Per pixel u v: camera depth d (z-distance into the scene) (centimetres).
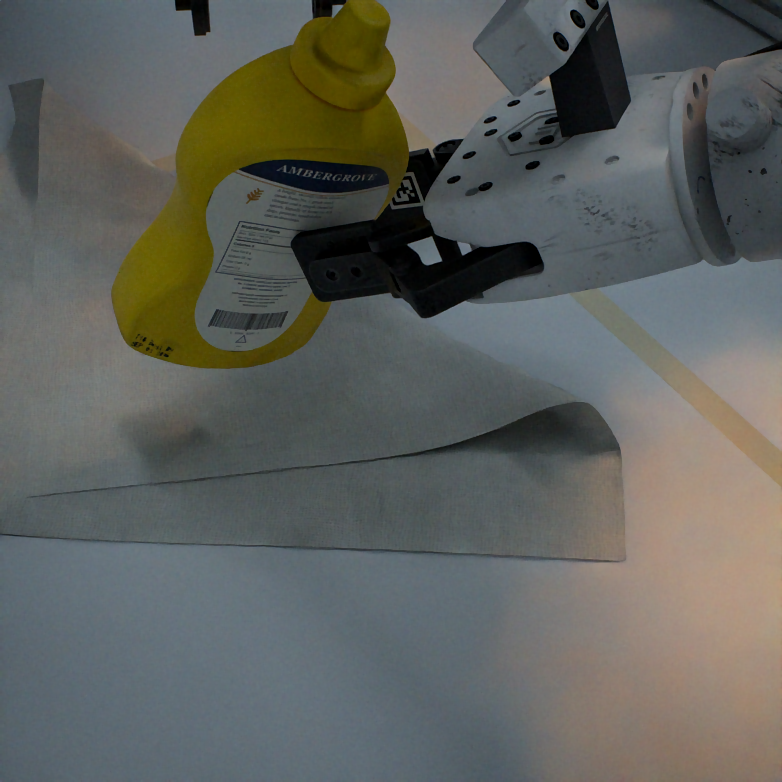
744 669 63.3
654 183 52.9
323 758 60.5
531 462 72.2
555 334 79.2
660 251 54.2
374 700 62.5
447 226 56.4
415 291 55.8
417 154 64.5
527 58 51.5
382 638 64.8
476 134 60.4
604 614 65.6
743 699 62.2
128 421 74.6
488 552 68.1
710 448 72.9
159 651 64.5
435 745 60.8
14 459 73.0
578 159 54.9
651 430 73.8
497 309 80.8
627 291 81.7
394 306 80.2
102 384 76.7
